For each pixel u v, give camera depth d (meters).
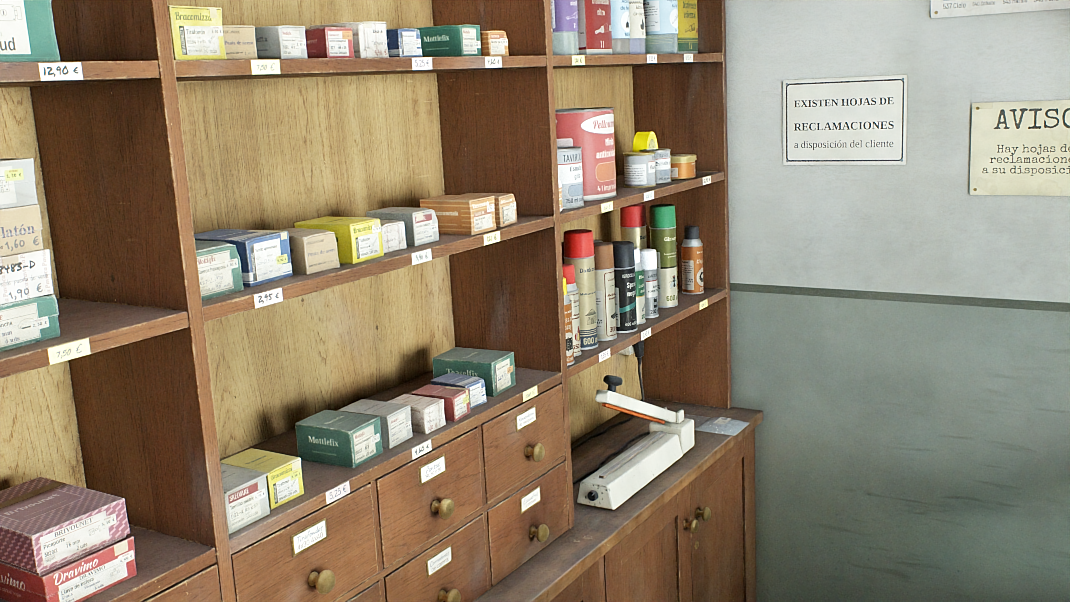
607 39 2.239
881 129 2.536
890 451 2.679
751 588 2.907
